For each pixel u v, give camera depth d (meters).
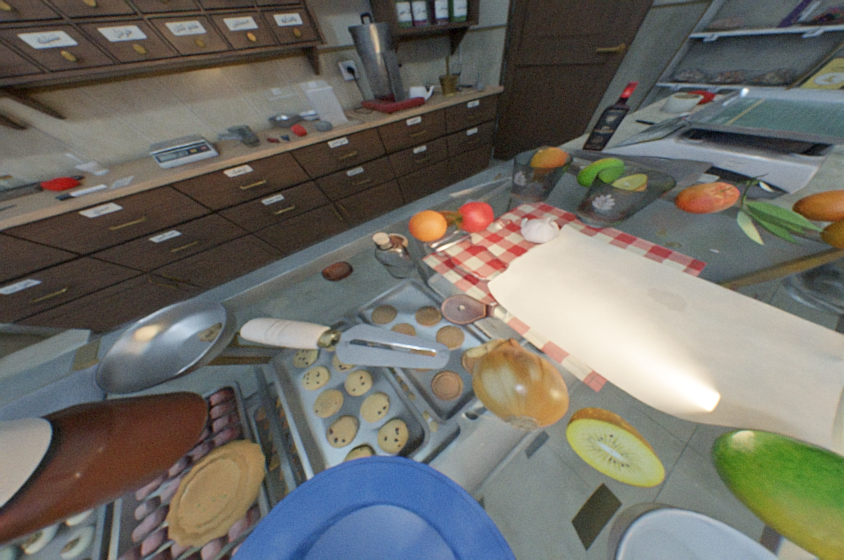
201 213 0.951
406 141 1.275
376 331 0.231
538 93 1.714
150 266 0.987
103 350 0.261
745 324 0.211
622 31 1.225
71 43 0.632
